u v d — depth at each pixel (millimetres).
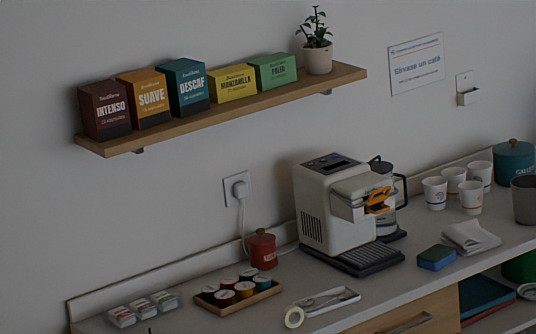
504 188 3912
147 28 3324
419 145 3935
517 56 4077
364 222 3545
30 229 3272
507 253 3507
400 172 3918
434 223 3725
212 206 3565
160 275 3489
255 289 3434
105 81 3238
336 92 3711
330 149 3747
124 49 3301
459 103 3970
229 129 3537
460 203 3841
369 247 3535
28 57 3160
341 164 3520
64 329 3395
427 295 3418
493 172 4042
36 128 3216
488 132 4084
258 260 3543
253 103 3354
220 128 3520
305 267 3542
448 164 3982
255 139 3592
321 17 3620
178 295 3464
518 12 4036
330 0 3624
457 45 3926
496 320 3736
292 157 3678
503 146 3940
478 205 3738
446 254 3449
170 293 3481
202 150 3504
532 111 4172
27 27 3140
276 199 3681
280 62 3452
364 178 3452
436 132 3961
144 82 3215
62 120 3251
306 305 3302
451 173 3896
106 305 3357
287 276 3501
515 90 4107
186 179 3497
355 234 3537
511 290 3817
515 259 3914
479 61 3992
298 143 3678
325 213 3478
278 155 3649
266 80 3438
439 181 3836
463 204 3748
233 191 3581
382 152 3859
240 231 3637
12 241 3252
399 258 3490
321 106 3693
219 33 3447
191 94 3298
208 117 3287
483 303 3784
